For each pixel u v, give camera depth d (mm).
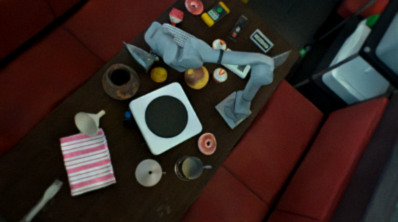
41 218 943
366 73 1586
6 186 941
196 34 1294
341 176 1109
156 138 1062
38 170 979
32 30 1242
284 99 1654
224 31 1339
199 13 1319
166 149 1064
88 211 985
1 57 1205
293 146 1585
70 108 1062
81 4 1508
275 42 1401
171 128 1074
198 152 1146
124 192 1032
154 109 1076
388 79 1283
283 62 1381
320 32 2363
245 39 1358
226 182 1427
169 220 1046
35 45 1367
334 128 1420
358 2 2049
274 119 1600
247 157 1495
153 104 1081
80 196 991
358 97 1535
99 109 1089
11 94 1276
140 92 1150
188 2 1306
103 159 1030
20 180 957
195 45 731
